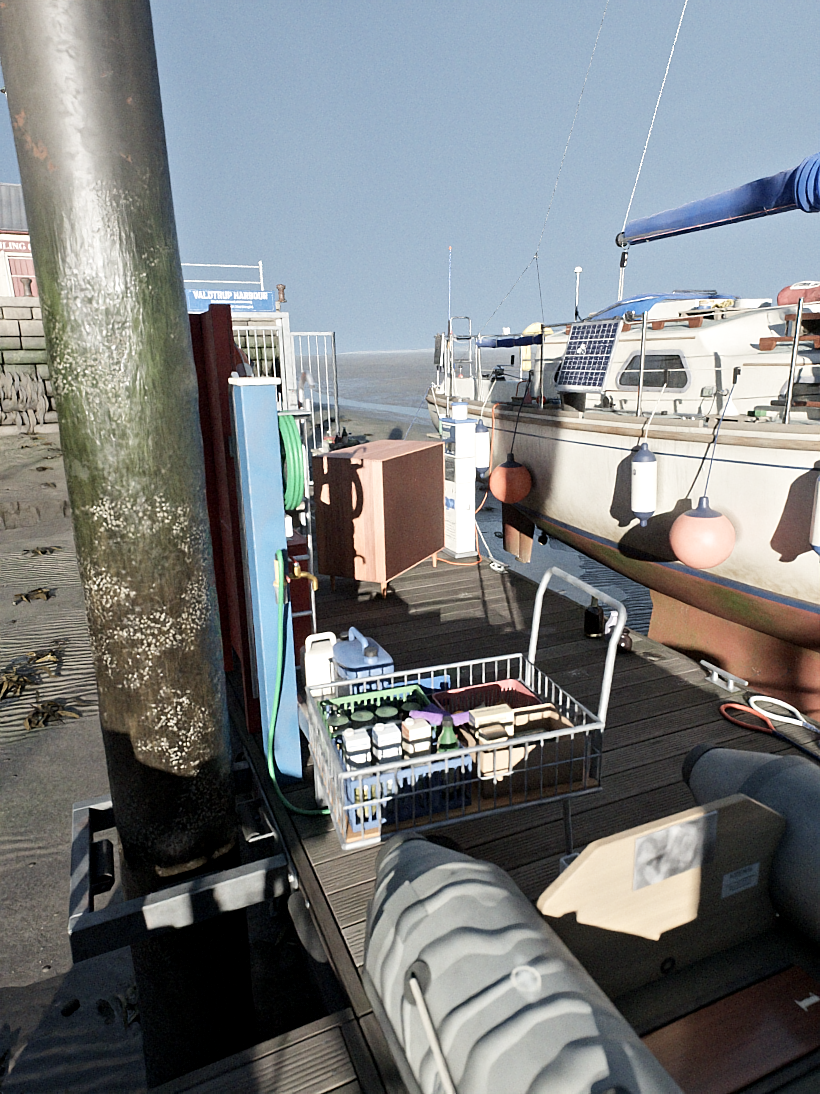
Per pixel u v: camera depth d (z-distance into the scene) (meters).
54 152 1.938
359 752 2.144
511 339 5.896
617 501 4.846
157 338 2.122
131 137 1.992
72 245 1.993
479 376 6.641
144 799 2.434
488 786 2.158
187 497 2.273
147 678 2.322
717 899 1.646
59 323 2.062
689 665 3.882
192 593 2.343
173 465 2.219
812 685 4.456
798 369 4.027
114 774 2.463
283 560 2.657
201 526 2.352
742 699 3.505
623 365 5.270
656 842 1.515
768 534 3.844
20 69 1.907
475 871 1.478
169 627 2.308
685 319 4.882
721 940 1.685
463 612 4.727
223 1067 1.774
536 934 1.336
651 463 4.305
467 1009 1.208
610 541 5.258
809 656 4.460
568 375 4.980
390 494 4.839
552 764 2.157
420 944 1.348
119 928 2.311
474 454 5.833
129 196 2.010
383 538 4.811
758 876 1.688
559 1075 1.073
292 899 2.390
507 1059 1.117
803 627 4.145
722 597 4.560
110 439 2.122
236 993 2.778
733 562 4.175
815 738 3.156
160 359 2.137
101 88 1.926
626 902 1.525
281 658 2.665
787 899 1.667
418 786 2.106
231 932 2.713
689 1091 1.375
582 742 2.213
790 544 3.759
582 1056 1.097
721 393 4.417
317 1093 1.708
